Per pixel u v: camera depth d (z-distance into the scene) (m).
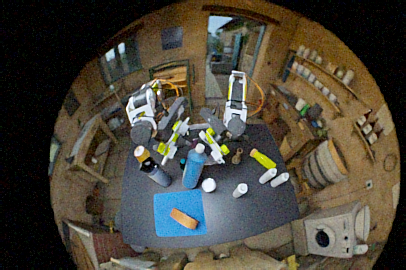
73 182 0.472
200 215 0.581
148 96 0.199
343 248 0.401
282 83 1.465
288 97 1.184
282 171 0.764
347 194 0.726
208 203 0.617
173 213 0.489
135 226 0.485
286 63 1.049
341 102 0.563
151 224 0.515
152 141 0.745
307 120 0.995
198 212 0.586
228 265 0.582
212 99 2.192
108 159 1.314
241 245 1.093
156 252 0.940
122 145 1.470
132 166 0.640
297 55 0.655
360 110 0.344
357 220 0.375
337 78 0.366
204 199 0.624
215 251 1.065
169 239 0.499
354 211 0.443
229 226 0.576
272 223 0.603
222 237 0.546
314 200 1.322
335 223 0.597
